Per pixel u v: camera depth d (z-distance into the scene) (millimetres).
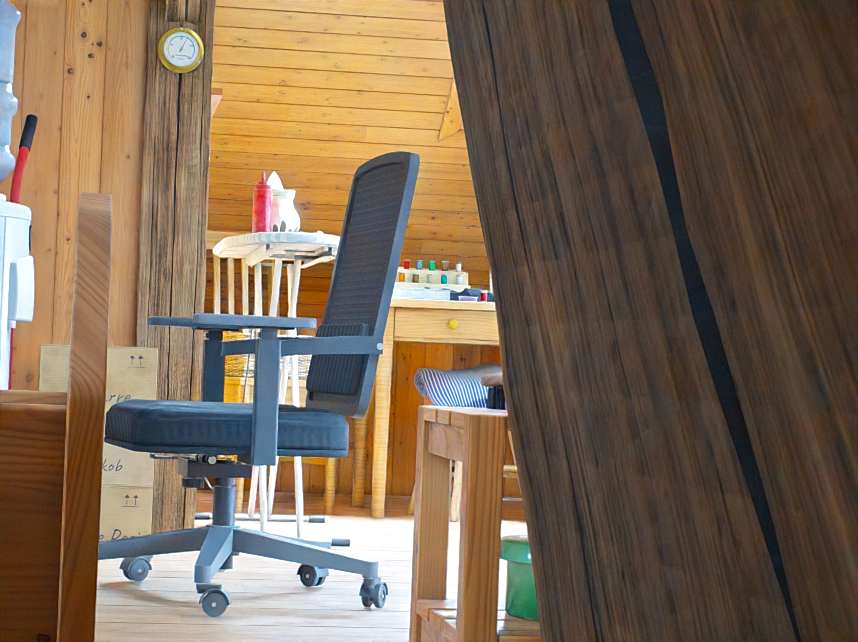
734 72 359
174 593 4674
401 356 8534
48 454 1137
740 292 349
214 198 7786
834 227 304
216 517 4600
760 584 334
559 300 487
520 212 531
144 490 5512
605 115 444
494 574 1833
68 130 5814
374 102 7362
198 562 4293
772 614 327
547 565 488
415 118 7447
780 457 324
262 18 6969
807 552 309
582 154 467
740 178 353
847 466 295
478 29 606
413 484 8534
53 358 5474
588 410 452
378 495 7208
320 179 7717
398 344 8533
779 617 324
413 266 8214
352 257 4834
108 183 5829
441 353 8560
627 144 430
